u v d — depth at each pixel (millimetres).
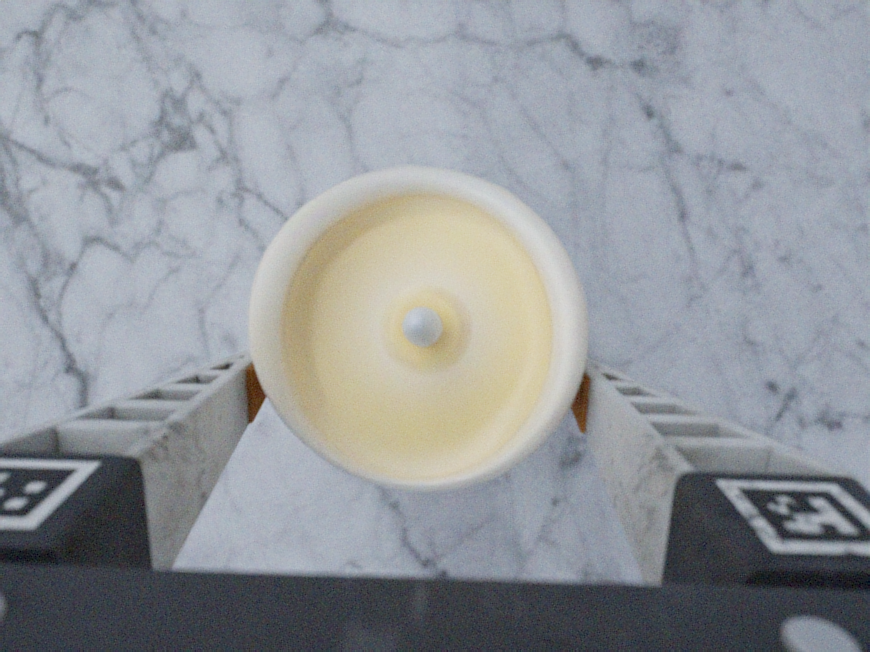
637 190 265
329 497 261
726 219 264
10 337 268
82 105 272
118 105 272
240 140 270
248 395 149
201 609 60
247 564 261
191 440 115
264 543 261
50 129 272
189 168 270
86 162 271
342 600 61
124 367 266
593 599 62
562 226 265
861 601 63
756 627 59
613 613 61
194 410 117
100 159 271
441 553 259
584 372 152
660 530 100
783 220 263
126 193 270
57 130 272
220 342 266
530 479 260
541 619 60
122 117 272
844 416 259
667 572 97
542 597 62
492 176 267
